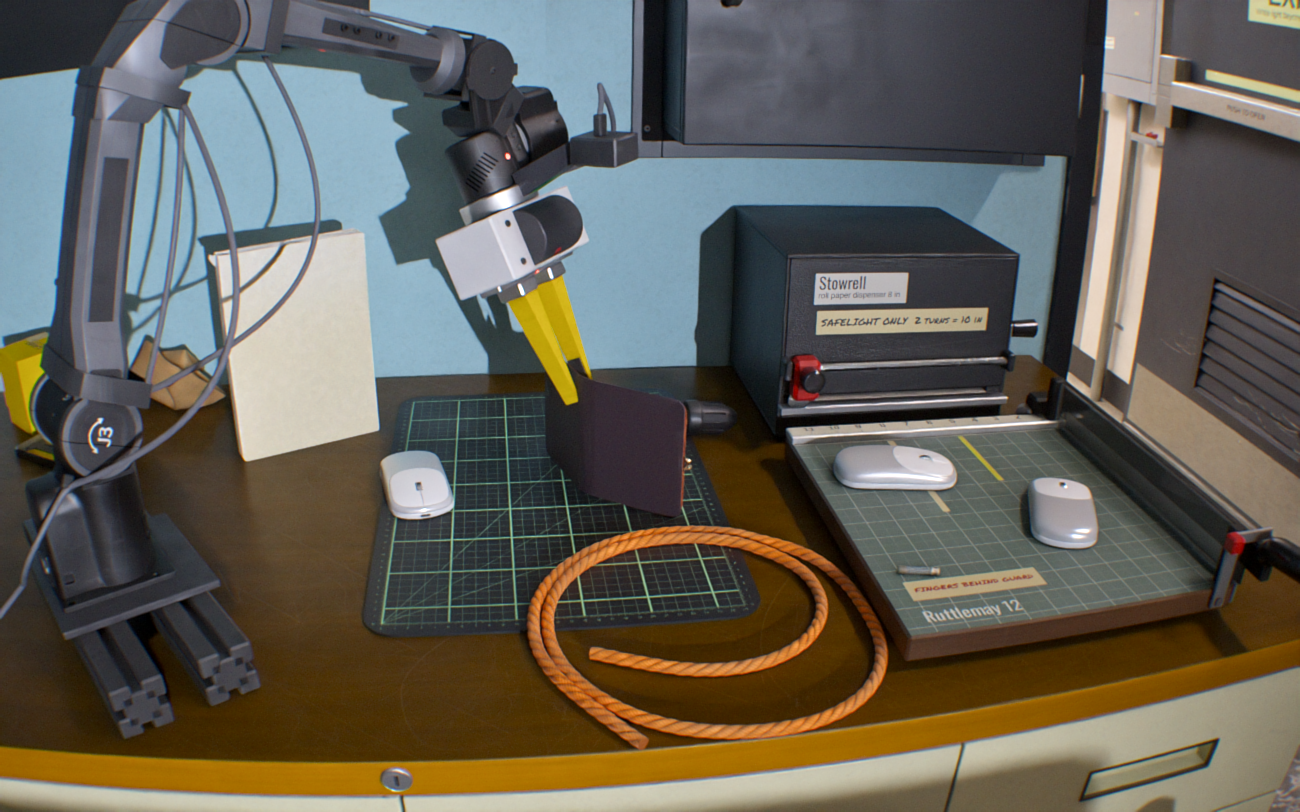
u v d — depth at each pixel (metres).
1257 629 0.705
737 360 1.196
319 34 0.703
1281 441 2.101
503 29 1.075
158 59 0.593
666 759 0.622
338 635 0.718
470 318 1.189
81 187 0.596
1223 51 2.204
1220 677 0.684
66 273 0.615
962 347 1.033
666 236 1.186
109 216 0.610
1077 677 0.671
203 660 0.615
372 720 0.631
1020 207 1.232
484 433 1.046
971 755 0.667
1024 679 0.673
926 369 1.036
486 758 0.604
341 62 1.061
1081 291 3.209
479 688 0.670
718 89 1.001
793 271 0.978
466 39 0.812
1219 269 2.323
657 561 0.824
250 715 0.625
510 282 0.861
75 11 0.985
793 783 0.649
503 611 0.753
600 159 0.810
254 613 0.736
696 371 1.223
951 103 1.037
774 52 0.994
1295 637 0.689
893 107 1.030
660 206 1.172
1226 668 0.682
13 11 0.969
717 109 1.008
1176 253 2.509
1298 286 2.020
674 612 0.757
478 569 0.807
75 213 0.603
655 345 1.232
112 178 0.605
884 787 0.665
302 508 0.893
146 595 0.667
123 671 0.603
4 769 0.566
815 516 0.900
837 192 1.194
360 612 0.747
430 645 0.713
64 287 0.618
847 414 1.042
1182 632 0.712
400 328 1.181
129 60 0.586
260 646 0.697
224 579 0.777
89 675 0.637
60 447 0.611
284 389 0.977
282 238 1.122
